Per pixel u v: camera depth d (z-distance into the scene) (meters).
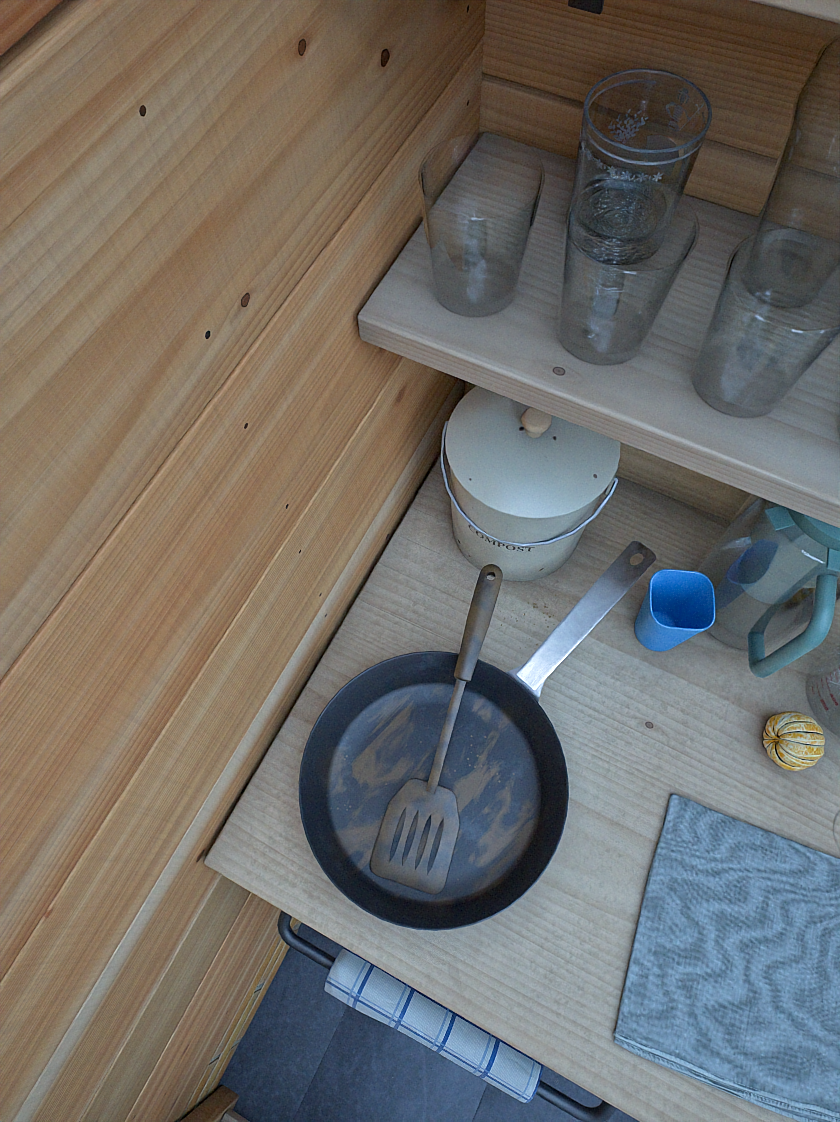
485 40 0.565
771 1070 0.662
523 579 0.859
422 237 0.575
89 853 0.529
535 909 0.725
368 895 0.704
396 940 0.717
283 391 0.505
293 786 0.779
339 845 0.746
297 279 0.460
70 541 0.367
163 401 0.389
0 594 0.338
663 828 0.747
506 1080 0.757
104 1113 0.828
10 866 0.441
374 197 0.508
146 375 0.368
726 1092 0.658
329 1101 1.430
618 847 0.746
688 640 0.832
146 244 0.331
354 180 0.473
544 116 0.594
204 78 0.321
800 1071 0.661
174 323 0.371
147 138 0.306
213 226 0.367
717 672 0.816
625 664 0.823
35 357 0.301
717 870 0.729
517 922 0.721
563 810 0.708
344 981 0.794
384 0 0.421
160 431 0.397
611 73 0.543
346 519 0.736
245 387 0.458
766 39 0.480
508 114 0.608
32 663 0.380
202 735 0.630
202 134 0.334
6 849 0.430
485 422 0.728
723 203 0.586
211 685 0.603
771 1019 0.678
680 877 0.728
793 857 0.732
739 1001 0.684
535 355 0.526
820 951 0.699
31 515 0.336
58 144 0.269
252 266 0.411
